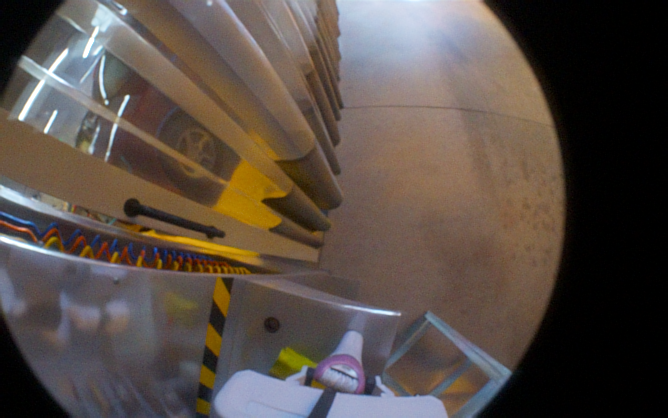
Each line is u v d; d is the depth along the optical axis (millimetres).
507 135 756
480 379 456
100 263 168
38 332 82
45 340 87
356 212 1230
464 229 853
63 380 85
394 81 1343
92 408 100
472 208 851
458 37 1067
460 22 1059
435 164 1043
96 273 161
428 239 960
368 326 281
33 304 87
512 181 705
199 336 299
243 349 368
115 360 159
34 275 95
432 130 1099
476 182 865
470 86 970
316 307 335
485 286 681
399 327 883
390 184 1169
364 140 1342
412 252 989
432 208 993
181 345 262
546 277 395
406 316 887
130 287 199
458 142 980
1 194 167
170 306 252
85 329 136
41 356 74
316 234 1314
